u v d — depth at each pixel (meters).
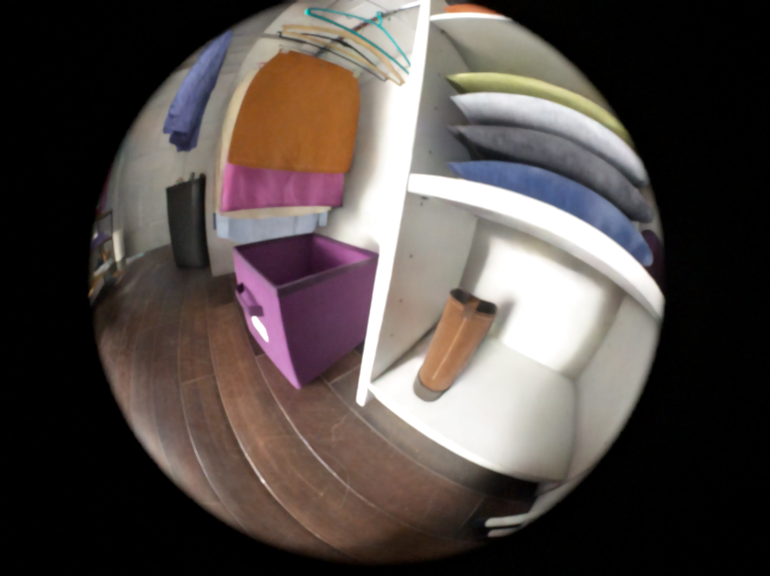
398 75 0.317
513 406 0.230
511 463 0.116
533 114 0.072
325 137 0.463
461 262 0.424
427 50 0.085
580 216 0.077
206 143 0.672
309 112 0.378
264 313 0.292
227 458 0.119
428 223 0.224
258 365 0.357
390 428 0.284
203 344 0.335
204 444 0.112
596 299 0.206
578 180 0.074
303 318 0.288
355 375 0.404
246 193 0.408
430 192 0.152
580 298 0.246
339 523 0.073
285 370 0.332
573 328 0.263
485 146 0.127
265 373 0.343
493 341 0.426
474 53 0.094
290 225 0.693
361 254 0.465
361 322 0.471
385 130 0.532
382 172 0.591
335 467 0.189
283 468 0.157
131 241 0.447
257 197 0.435
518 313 0.384
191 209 0.539
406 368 0.330
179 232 0.559
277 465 0.159
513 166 0.108
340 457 0.211
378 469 0.196
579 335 0.246
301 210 0.636
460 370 0.224
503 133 0.100
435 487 0.153
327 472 0.176
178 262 0.624
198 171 0.744
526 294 0.362
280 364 0.340
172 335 0.293
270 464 0.155
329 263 0.544
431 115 0.145
